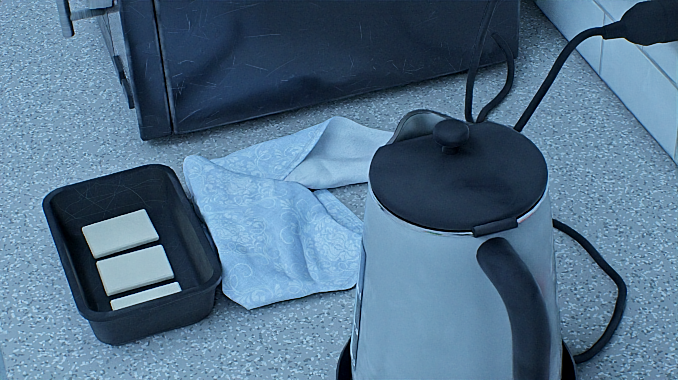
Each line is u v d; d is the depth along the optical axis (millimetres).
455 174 888
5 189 1264
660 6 1071
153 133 1284
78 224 1204
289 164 1252
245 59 1267
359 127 1307
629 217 1191
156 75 1248
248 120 1332
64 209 1192
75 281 1092
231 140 1307
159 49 1235
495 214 862
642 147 1269
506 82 1348
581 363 1057
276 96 1303
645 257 1150
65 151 1306
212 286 1081
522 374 843
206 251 1113
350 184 1246
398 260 890
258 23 1249
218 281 1086
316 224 1182
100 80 1399
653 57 1237
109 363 1081
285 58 1280
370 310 938
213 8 1224
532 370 839
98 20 1444
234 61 1265
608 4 1301
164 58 1240
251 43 1259
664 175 1235
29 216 1231
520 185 880
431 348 913
